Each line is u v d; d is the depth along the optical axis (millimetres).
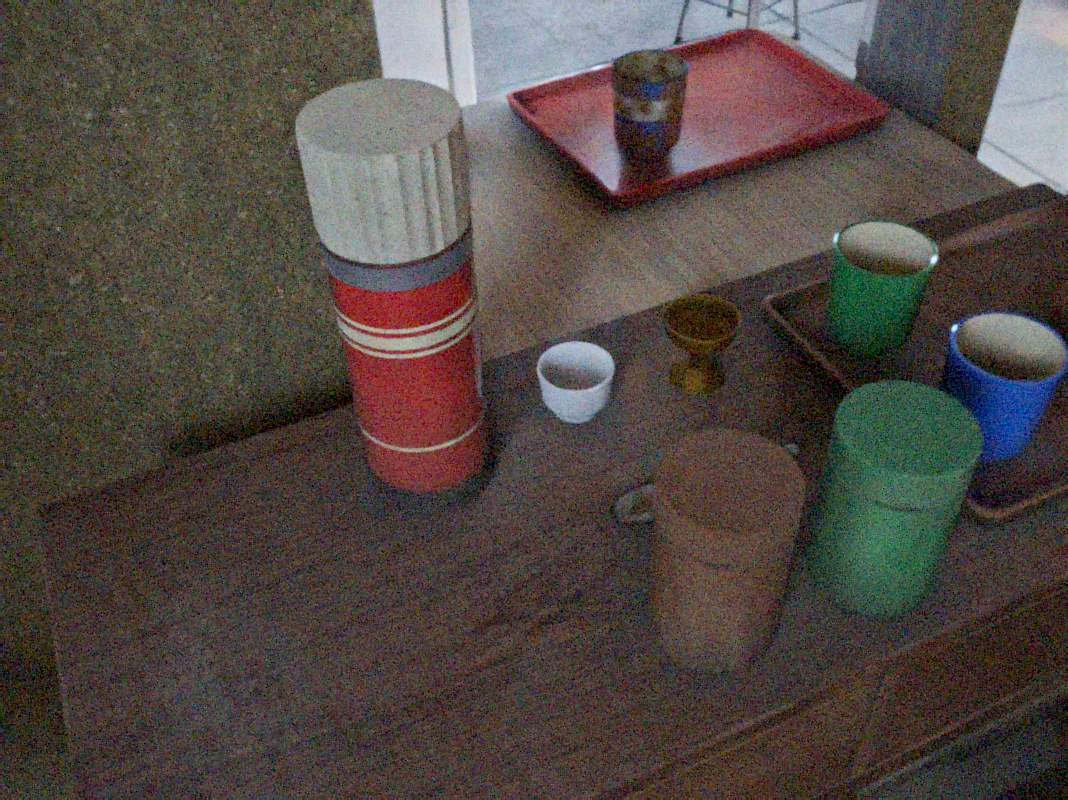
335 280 543
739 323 693
